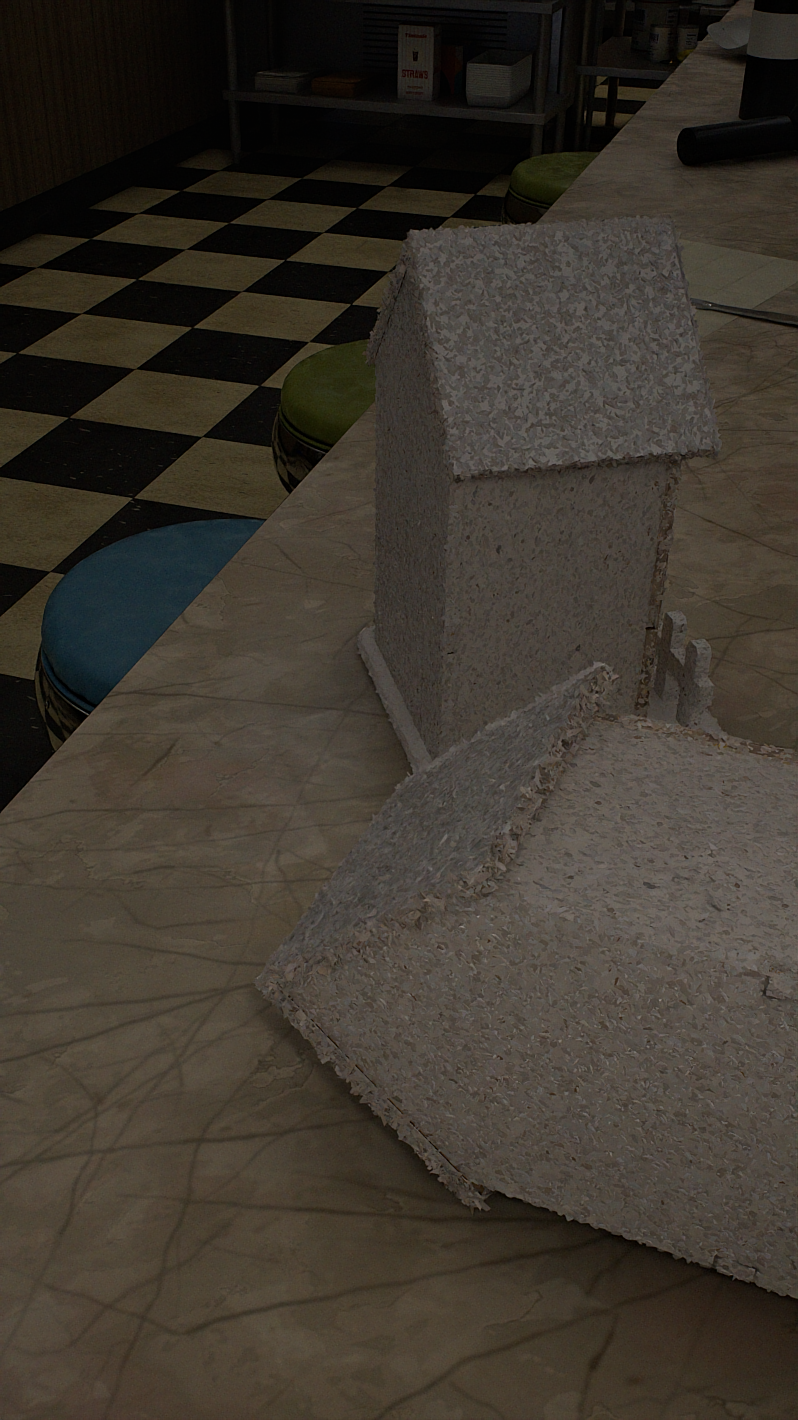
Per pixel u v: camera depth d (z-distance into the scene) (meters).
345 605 0.693
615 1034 0.340
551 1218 0.398
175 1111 0.428
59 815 0.549
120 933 0.493
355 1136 0.421
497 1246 0.390
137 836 0.539
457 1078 0.374
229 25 4.521
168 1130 0.422
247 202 4.335
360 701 0.621
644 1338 0.367
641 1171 0.363
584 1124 0.362
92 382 3.018
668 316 0.508
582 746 0.388
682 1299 0.377
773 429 0.892
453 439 0.482
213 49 4.860
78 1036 0.453
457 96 4.599
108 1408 0.349
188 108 4.762
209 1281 0.379
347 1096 0.433
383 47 4.818
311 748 0.590
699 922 0.327
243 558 0.734
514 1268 0.384
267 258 3.826
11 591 2.236
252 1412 0.349
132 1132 0.421
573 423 0.493
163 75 4.551
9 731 1.907
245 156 4.869
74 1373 0.357
